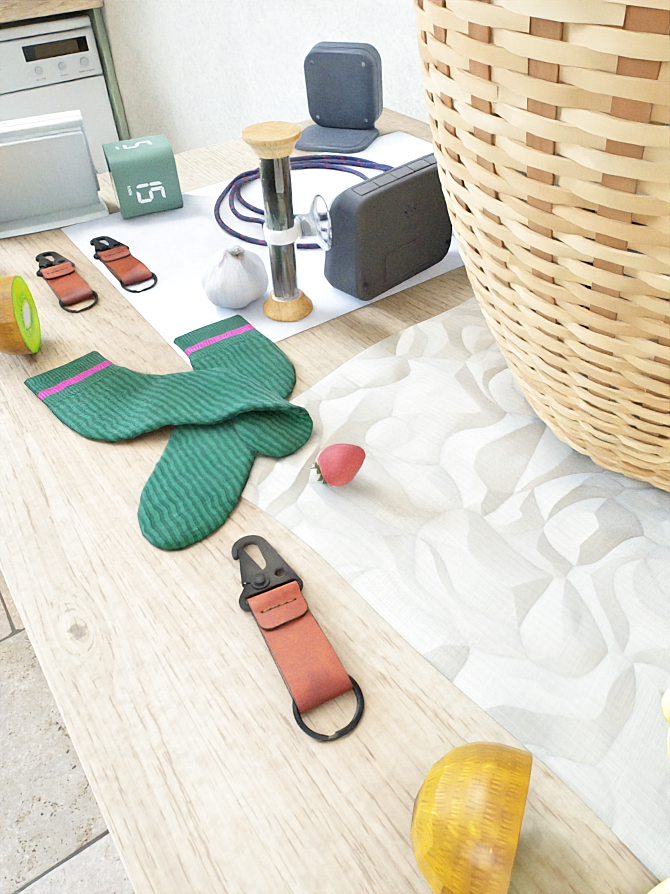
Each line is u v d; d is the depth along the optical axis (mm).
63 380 470
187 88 1376
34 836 1077
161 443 425
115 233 648
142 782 274
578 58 209
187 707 297
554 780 269
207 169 762
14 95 1586
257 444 409
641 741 278
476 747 233
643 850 249
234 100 1237
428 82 297
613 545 353
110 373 475
